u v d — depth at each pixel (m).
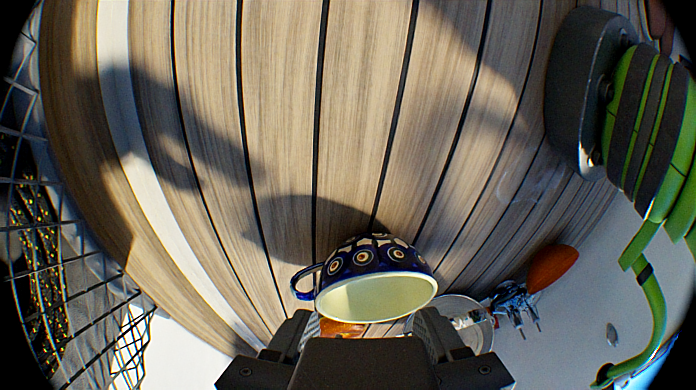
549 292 0.428
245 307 0.319
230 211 0.187
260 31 0.107
